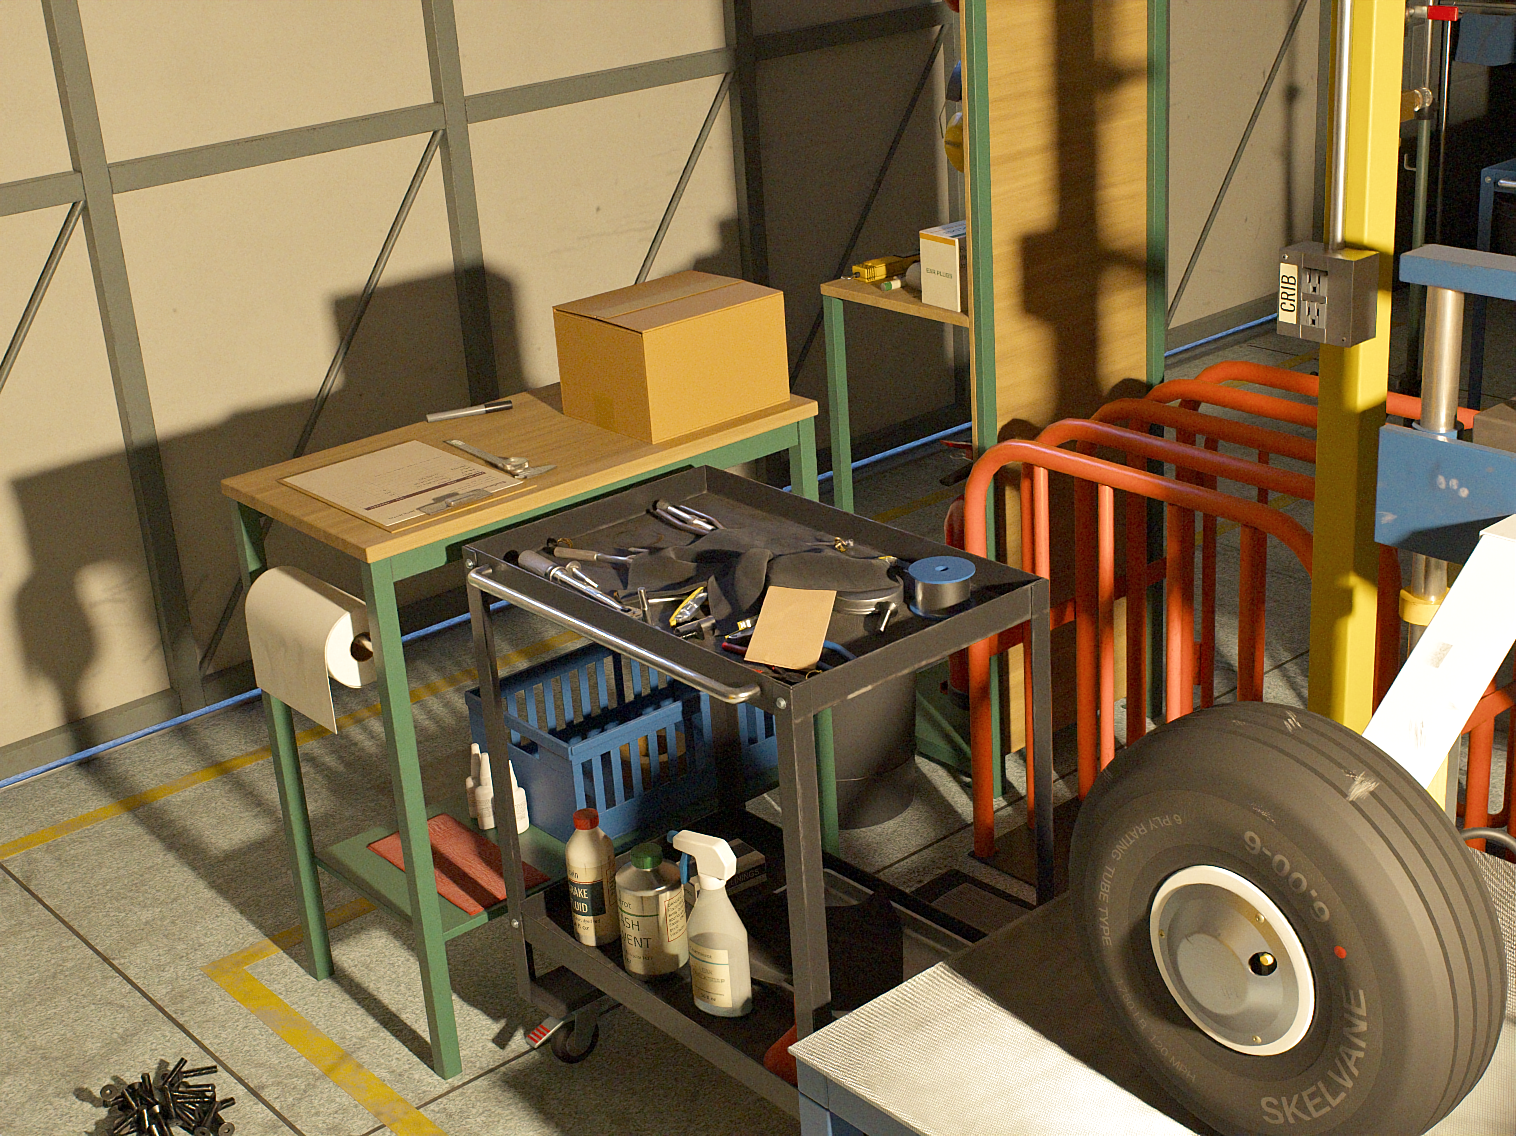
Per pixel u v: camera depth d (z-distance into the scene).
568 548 2.775
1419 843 1.833
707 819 3.147
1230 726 1.937
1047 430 3.258
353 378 4.245
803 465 3.167
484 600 2.783
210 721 4.176
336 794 3.851
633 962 2.810
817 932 2.398
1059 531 3.634
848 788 3.568
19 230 3.731
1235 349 6.051
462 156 4.237
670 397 3.005
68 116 3.711
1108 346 3.597
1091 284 3.529
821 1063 2.230
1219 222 6.039
